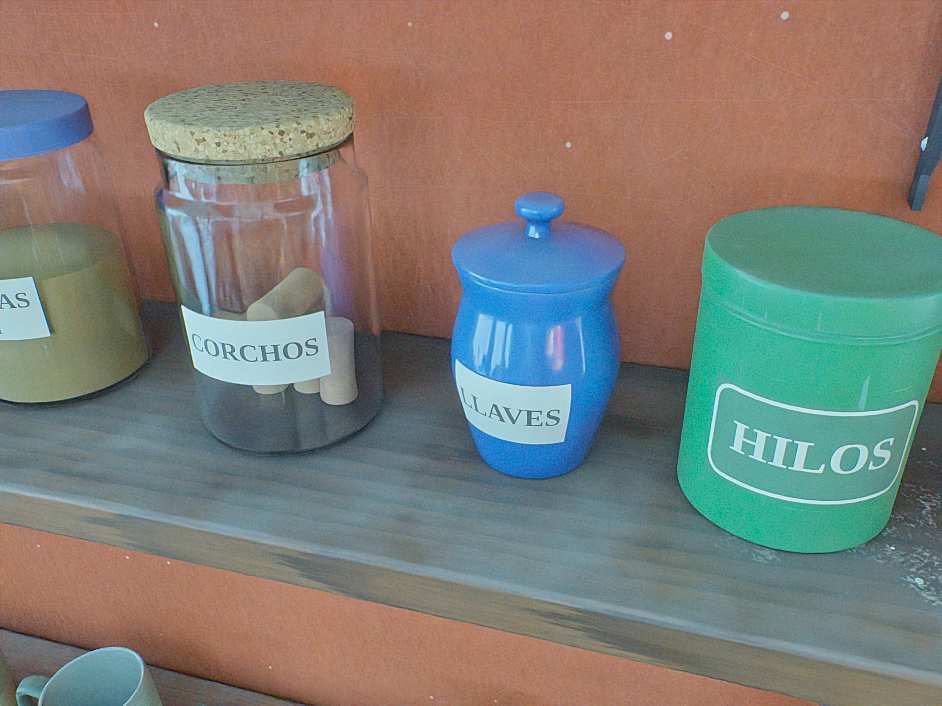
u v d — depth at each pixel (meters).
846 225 0.360
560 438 0.385
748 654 0.325
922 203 0.402
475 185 0.477
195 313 0.390
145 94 0.511
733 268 0.323
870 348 0.308
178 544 0.393
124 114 0.522
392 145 0.480
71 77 0.520
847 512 0.348
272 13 0.463
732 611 0.333
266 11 0.463
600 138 0.444
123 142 0.532
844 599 0.338
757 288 0.314
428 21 0.440
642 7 0.408
